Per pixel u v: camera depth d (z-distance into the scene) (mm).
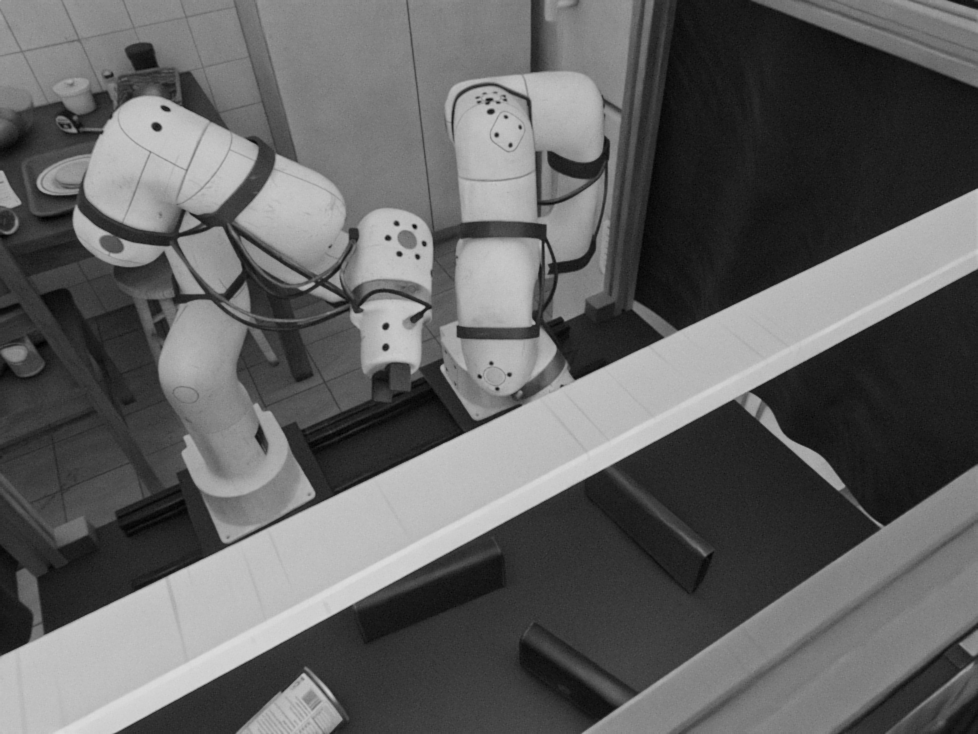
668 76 978
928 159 706
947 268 342
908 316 800
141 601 235
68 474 2057
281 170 611
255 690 817
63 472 2063
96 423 2191
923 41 619
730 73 891
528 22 2350
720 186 984
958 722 254
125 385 2192
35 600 1785
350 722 789
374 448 1057
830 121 788
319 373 2310
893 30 638
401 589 803
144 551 949
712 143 966
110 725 217
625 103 989
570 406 288
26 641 864
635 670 817
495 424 283
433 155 2483
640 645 837
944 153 693
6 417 1612
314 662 837
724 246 1003
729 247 988
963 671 1579
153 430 2163
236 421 826
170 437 2140
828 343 323
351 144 2297
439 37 2224
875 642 233
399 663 832
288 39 1999
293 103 2118
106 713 212
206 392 770
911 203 740
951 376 764
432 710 794
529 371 745
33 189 1704
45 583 922
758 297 331
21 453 2119
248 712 800
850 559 254
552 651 746
